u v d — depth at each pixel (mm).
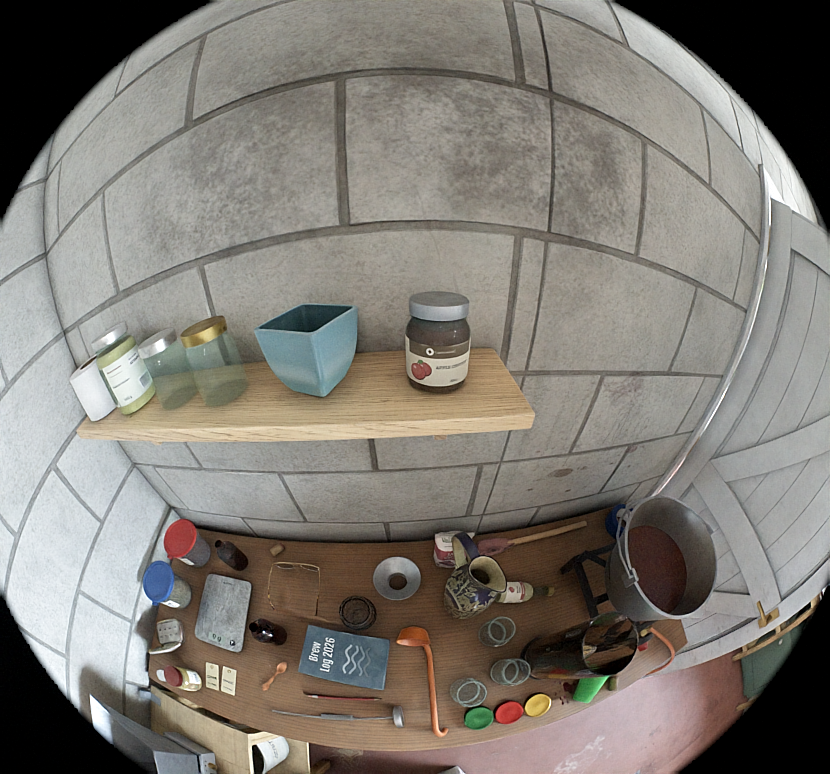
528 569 643
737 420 454
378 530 731
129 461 516
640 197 240
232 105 147
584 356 421
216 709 259
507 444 542
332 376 292
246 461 532
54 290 189
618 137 184
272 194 247
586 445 570
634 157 198
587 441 561
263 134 190
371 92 175
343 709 352
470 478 602
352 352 318
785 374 237
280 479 578
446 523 728
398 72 157
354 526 712
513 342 401
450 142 225
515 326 385
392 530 735
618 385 465
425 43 121
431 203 276
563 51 96
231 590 553
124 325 248
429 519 712
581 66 109
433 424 277
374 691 399
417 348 279
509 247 312
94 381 248
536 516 761
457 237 305
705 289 322
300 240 293
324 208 270
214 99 127
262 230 274
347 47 118
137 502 520
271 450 513
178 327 335
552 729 543
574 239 303
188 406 300
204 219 245
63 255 160
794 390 203
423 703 375
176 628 404
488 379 333
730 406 478
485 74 154
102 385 266
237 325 351
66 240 145
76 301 236
